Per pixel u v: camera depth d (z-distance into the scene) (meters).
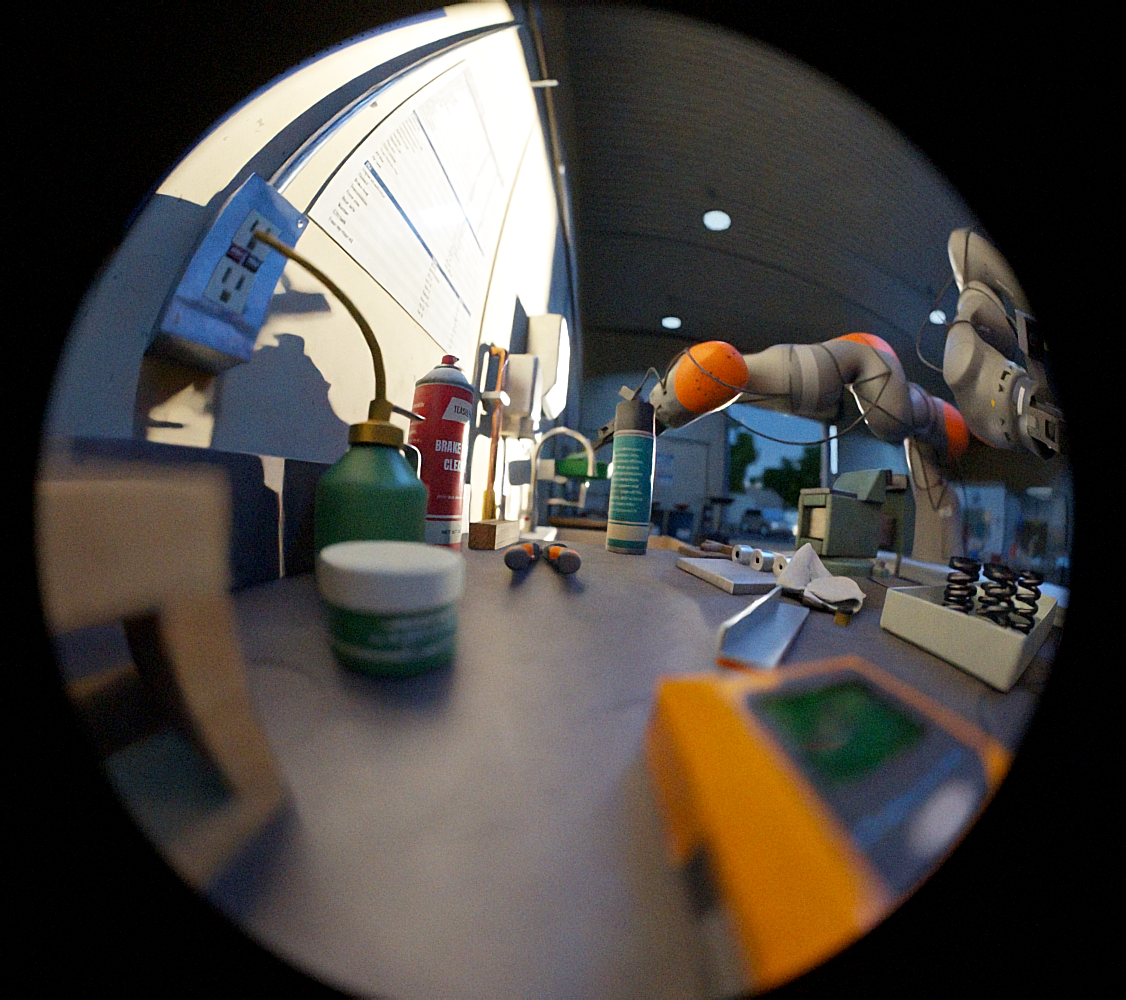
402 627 0.103
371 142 0.136
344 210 0.171
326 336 0.227
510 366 0.843
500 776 0.065
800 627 0.161
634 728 0.088
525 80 0.334
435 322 0.427
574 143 1.713
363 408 0.311
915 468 0.494
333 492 0.165
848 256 2.313
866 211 1.269
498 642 0.150
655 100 1.094
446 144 0.254
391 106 0.112
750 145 1.324
